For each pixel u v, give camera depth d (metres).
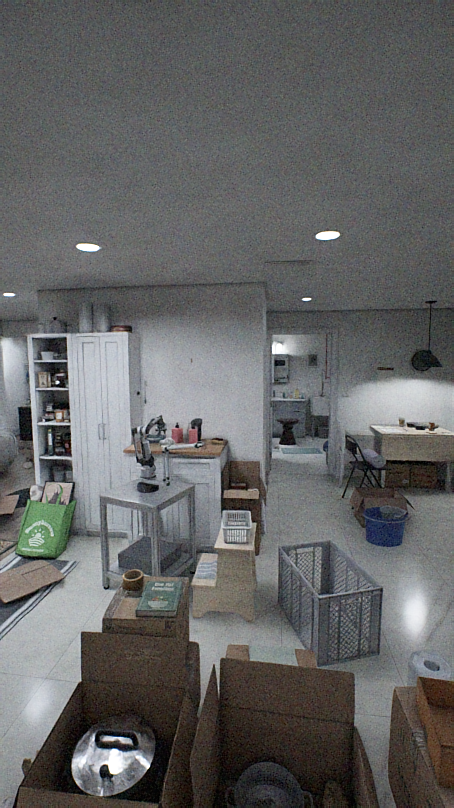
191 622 2.375
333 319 5.255
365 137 1.212
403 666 2.008
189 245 2.332
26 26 0.796
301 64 0.910
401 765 1.309
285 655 1.684
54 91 0.995
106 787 1.168
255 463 3.540
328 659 2.021
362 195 1.639
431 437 4.590
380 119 1.121
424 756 1.149
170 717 1.472
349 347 5.264
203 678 1.945
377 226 2.015
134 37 0.830
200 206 1.751
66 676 1.957
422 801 1.138
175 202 1.705
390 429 4.945
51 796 1.086
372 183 1.528
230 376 3.525
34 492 3.520
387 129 1.169
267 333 5.383
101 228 2.025
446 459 4.592
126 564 2.725
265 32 0.820
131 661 1.473
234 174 1.454
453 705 1.294
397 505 3.649
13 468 5.937
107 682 1.485
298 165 1.388
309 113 1.094
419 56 0.883
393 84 0.976
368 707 1.768
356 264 2.799
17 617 2.409
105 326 3.451
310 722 1.370
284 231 2.092
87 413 3.422
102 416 3.402
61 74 0.935
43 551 3.143
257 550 3.194
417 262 2.742
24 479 5.364
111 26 0.801
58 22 0.788
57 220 1.904
